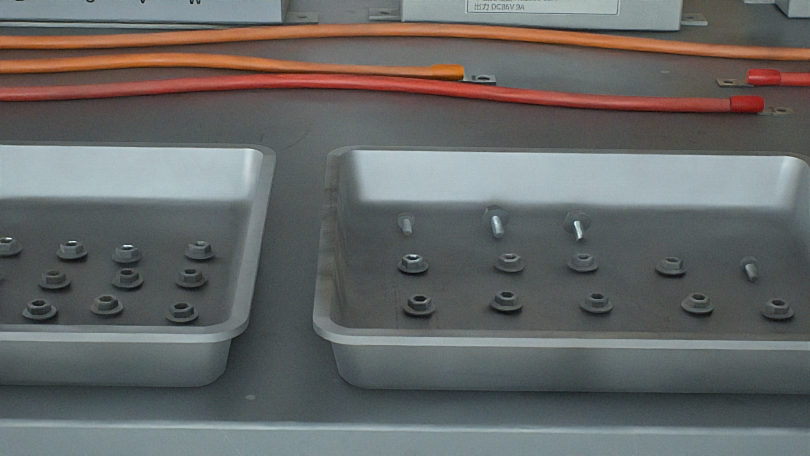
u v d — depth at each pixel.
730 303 0.766
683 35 1.208
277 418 0.659
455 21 1.209
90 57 1.094
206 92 1.057
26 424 0.654
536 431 0.658
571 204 0.868
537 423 0.659
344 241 0.797
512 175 0.865
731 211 0.869
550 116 1.025
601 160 0.864
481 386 0.678
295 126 0.998
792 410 0.674
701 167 0.865
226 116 1.013
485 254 0.814
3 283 0.771
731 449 0.662
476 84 1.053
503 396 0.680
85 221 0.844
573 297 0.769
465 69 1.117
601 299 0.751
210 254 0.800
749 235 0.844
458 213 0.864
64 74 1.088
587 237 0.837
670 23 1.212
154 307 0.749
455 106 1.040
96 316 0.739
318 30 1.178
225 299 0.758
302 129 0.993
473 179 0.865
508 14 1.208
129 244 0.800
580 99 1.036
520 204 0.868
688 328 0.740
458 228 0.845
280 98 1.049
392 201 0.867
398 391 0.682
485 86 1.050
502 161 0.863
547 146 0.972
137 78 1.083
